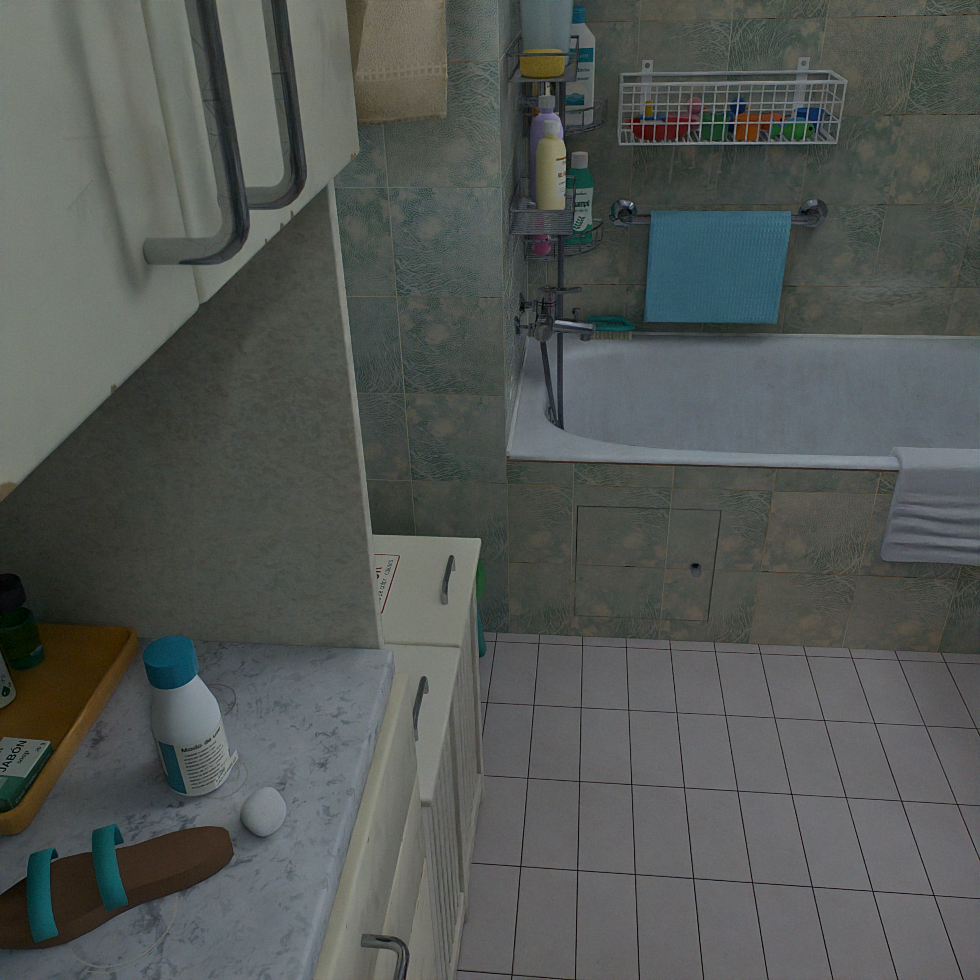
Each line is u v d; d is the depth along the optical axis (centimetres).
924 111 213.3
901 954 148.3
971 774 178.8
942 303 235.6
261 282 63.3
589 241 230.3
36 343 24.9
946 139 215.9
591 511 198.4
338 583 76.1
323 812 64.6
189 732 62.9
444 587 131.8
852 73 210.8
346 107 55.7
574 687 202.0
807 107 214.1
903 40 206.4
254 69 40.4
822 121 201.3
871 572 199.2
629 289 241.9
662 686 201.5
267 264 62.6
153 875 58.8
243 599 78.0
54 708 73.4
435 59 148.1
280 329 64.9
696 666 206.6
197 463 71.4
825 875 160.9
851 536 195.1
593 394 245.8
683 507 195.6
